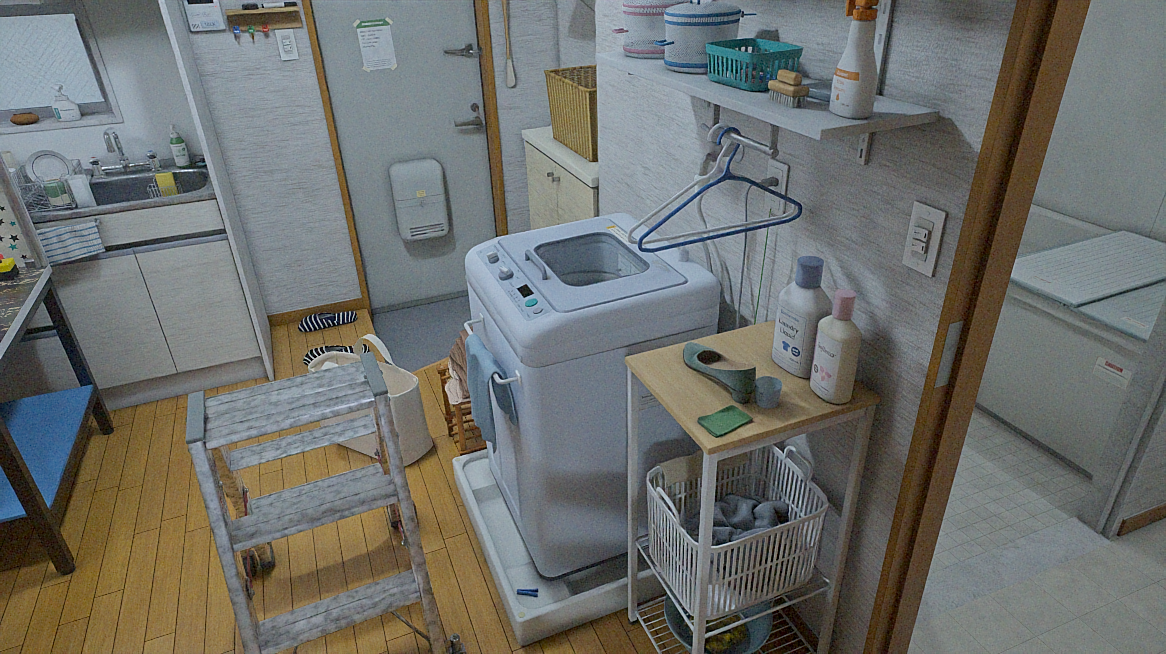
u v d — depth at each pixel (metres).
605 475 1.951
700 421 1.399
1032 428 2.630
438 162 3.653
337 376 1.794
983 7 1.101
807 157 1.537
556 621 1.989
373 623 2.063
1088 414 2.425
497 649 1.974
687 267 1.886
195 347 3.026
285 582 2.204
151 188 3.080
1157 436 2.080
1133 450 2.102
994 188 1.163
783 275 1.703
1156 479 2.199
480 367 1.864
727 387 1.460
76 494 2.589
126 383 2.986
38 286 2.455
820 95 1.284
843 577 1.741
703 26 1.496
